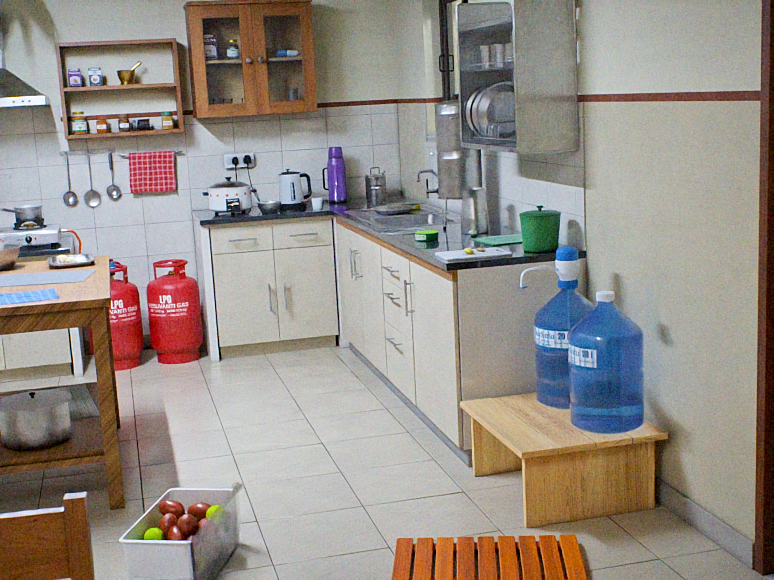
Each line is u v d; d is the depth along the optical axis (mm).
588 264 4444
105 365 4128
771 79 3112
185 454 4849
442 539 3710
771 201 3178
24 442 4218
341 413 5345
